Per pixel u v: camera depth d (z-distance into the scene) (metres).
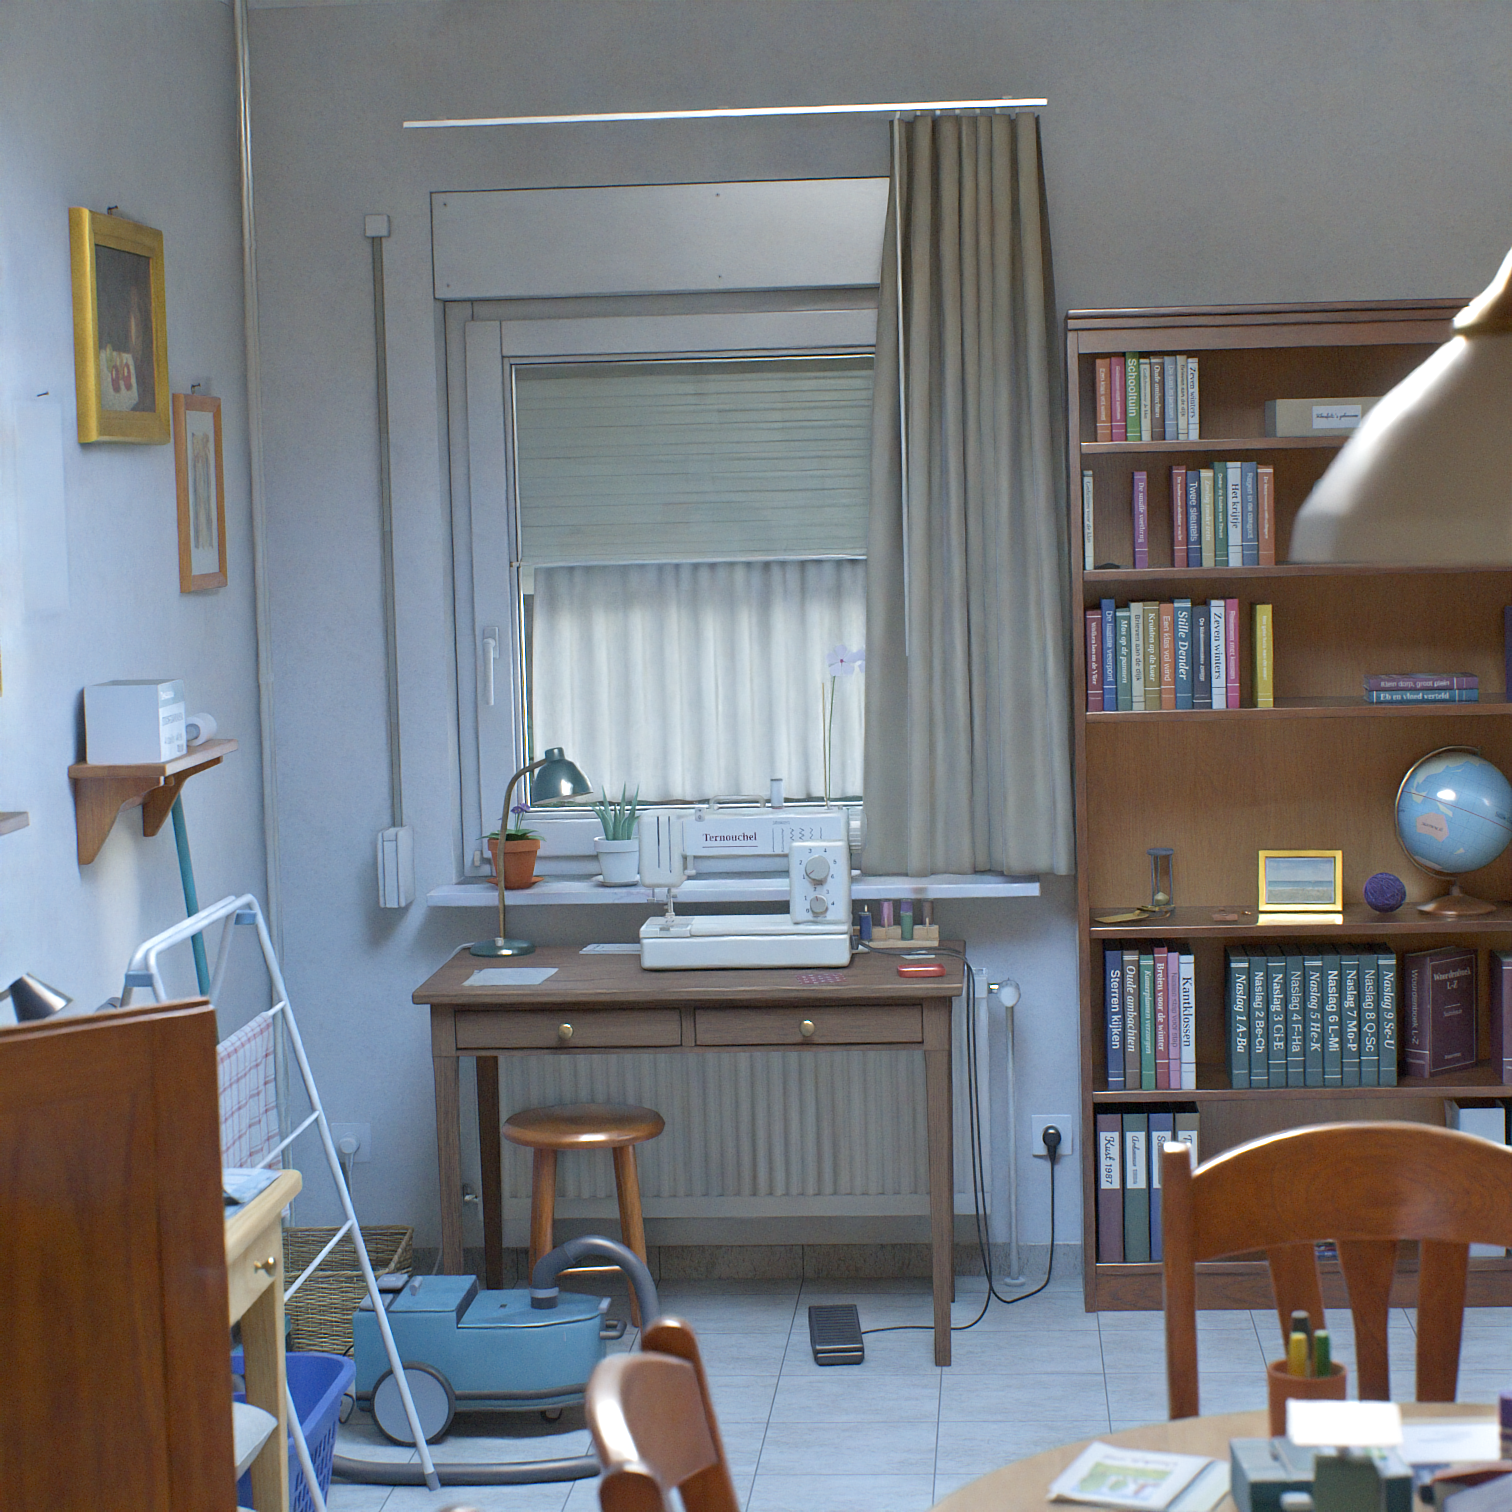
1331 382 6.589
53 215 5.392
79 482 5.516
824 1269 6.832
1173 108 6.579
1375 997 6.410
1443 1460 2.985
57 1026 2.862
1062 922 6.738
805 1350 6.264
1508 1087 6.383
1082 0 6.574
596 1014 6.106
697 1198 6.709
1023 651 6.569
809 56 6.624
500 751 6.897
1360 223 6.571
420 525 6.767
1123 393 6.347
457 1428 5.804
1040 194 6.541
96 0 5.674
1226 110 6.571
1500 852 6.447
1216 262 6.599
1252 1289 6.464
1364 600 6.621
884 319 6.523
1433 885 6.661
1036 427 6.483
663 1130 6.703
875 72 6.617
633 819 6.730
